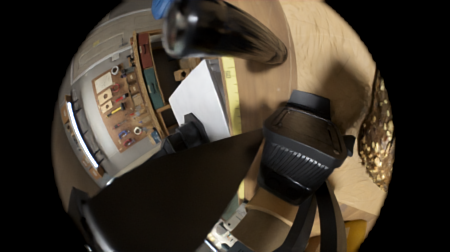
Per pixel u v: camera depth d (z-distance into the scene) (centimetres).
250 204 12.5
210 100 29.5
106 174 89.6
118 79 73.3
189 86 33.6
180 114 54.0
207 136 42.4
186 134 40.8
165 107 96.0
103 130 78.9
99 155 78.0
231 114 13.3
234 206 145.4
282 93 7.4
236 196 160.0
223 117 29.4
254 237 7.9
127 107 99.2
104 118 75.2
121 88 82.4
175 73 105.6
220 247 123.8
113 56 49.1
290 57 5.1
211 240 136.9
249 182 18.9
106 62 45.6
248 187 20.2
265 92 8.5
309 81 5.1
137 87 70.9
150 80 73.2
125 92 89.3
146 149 141.1
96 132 69.5
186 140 40.6
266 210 10.0
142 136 129.1
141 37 42.6
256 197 13.0
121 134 102.3
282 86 7.0
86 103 43.6
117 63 61.3
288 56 5.1
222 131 33.3
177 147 42.5
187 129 41.8
